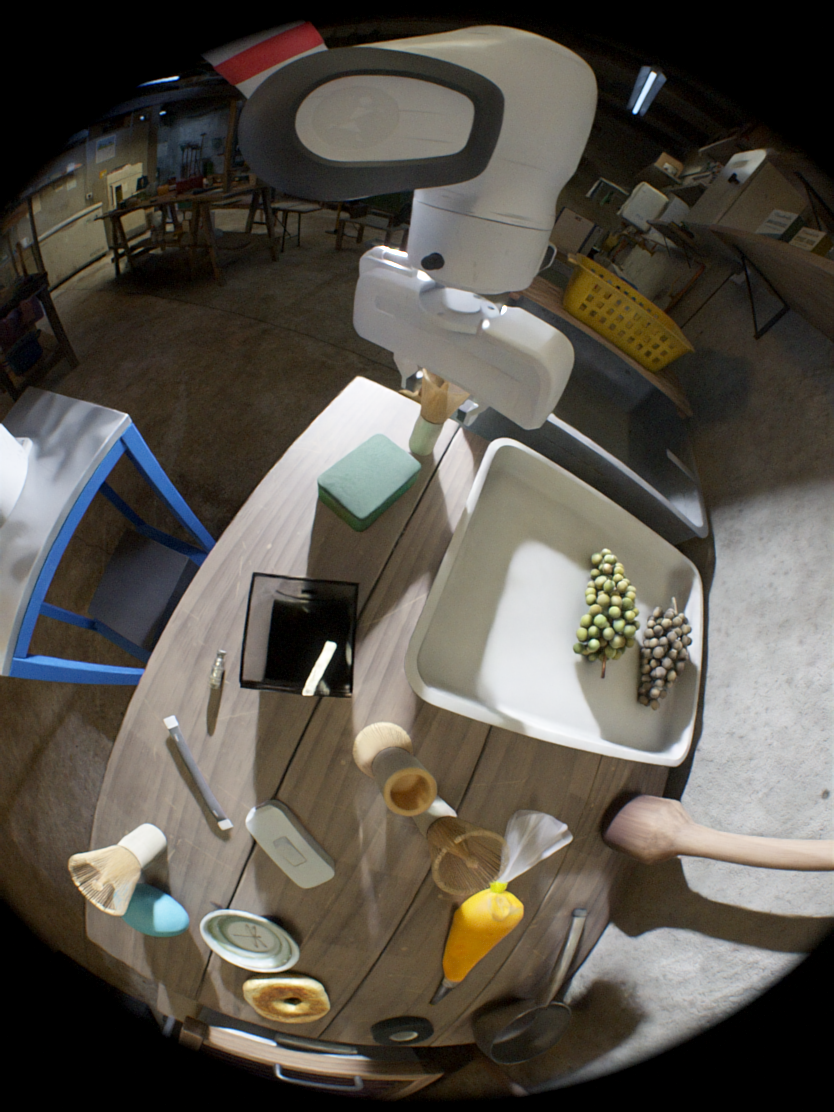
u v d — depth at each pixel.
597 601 0.321
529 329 0.185
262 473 1.143
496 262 0.133
